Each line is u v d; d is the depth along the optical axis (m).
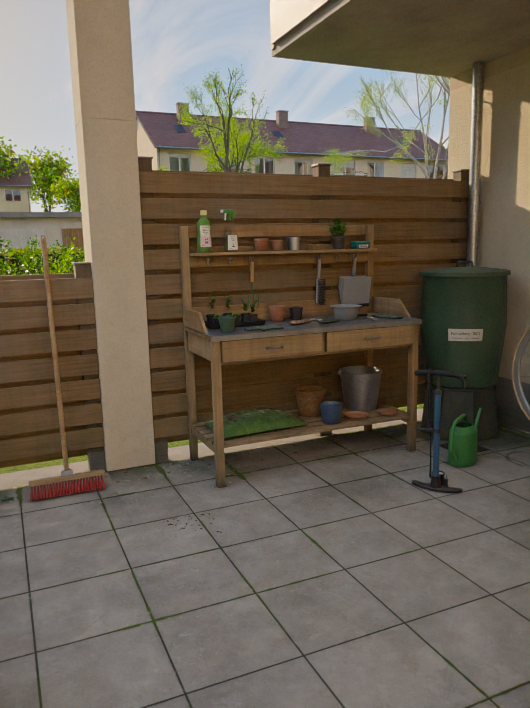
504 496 3.148
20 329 3.455
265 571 2.471
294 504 3.114
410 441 3.857
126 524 2.931
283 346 3.339
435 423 3.194
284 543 2.703
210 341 3.240
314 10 3.378
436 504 3.071
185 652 1.984
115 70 3.327
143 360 3.633
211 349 3.237
